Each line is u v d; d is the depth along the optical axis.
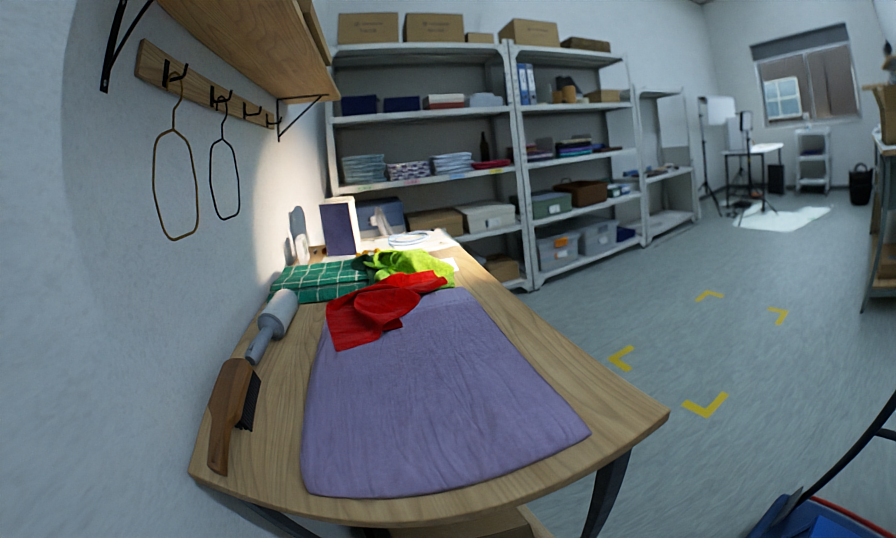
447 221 1.812
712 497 0.232
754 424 0.472
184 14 0.253
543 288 2.055
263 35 0.428
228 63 0.484
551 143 2.272
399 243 0.996
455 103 1.909
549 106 2.148
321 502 0.081
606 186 2.359
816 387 0.408
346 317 0.455
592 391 0.275
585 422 0.227
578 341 1.360
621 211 3.015
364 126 2.020
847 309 0.676
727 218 2.767
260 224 0.625
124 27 0.109
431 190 2.223
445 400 0.267
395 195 2.108
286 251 0.791
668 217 2.939
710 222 2.783
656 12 3.519
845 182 2.254
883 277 0.491
